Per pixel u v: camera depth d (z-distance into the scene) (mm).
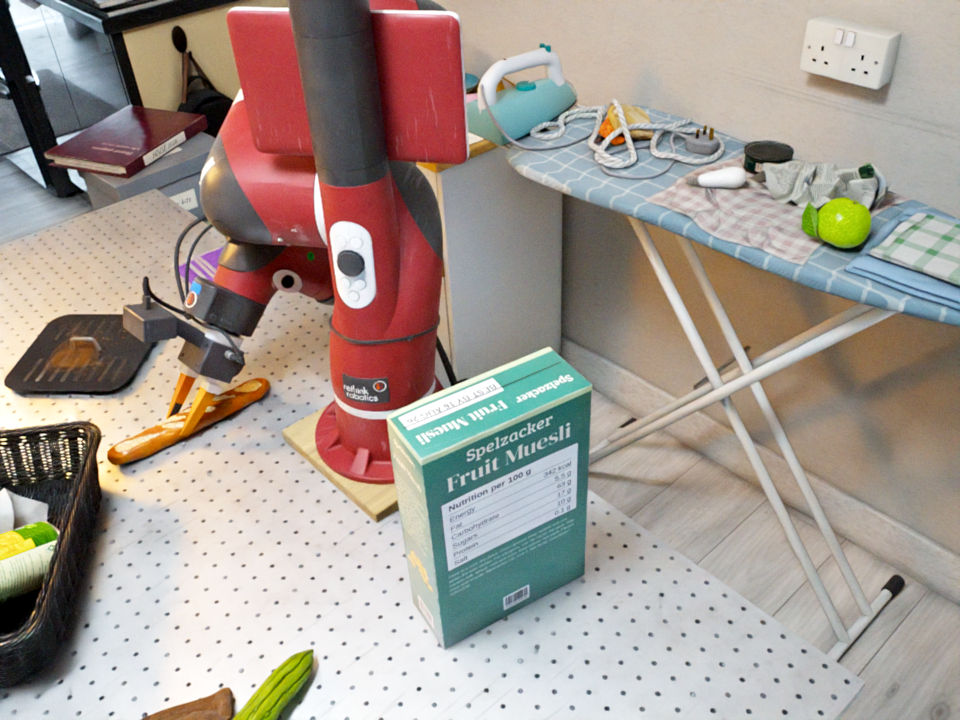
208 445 1253
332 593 1034
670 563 1046
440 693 926
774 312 1871
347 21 855
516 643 970
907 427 1752
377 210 981
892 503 1865
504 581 959
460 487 839
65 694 945
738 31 1639
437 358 2224
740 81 1683
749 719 887
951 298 1212
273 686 901
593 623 985
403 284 1049
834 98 1558
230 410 1286
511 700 916
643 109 1810
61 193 3481
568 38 1956
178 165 2181
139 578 1065
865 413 1813
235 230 1093
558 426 869
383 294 1035
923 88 1437
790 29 1561
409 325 1069
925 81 1430
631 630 976
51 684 956
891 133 1510
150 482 1194
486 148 1913
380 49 910
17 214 3446
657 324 2156
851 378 1800
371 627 995
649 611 994
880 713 1660
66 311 1538
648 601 1005
